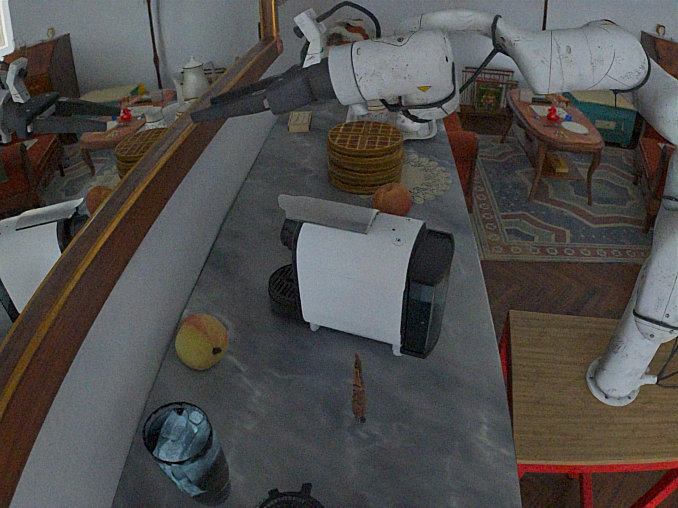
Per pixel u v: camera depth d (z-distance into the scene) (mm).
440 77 490
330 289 664
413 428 603
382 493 527
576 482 1357
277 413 626
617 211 2704
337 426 609
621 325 730
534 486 1371
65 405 435
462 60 3715
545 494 1340
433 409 626
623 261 2301
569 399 798
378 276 621
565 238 2476
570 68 490
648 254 2344
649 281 568
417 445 581
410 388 657
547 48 491
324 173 1162
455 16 530
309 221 647
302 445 585
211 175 924
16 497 319
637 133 3837
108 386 536
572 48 479
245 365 694
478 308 781
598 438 720
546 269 2277
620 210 2714
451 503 510
